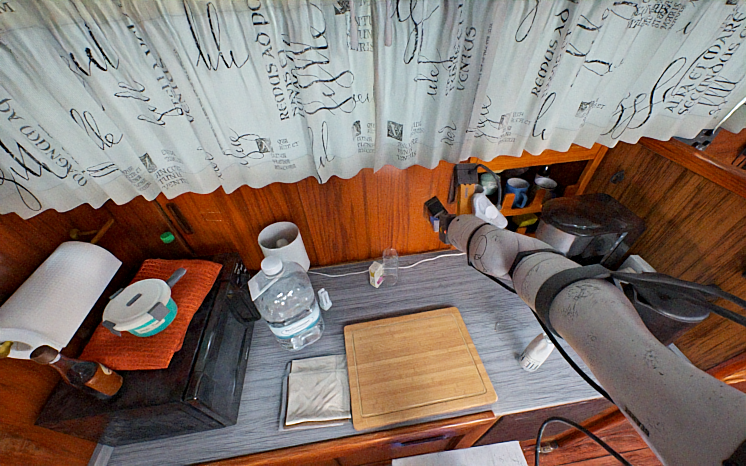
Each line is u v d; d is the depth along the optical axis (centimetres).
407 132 53.3
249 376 85.0
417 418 74.3
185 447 72.7
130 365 60.2
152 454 72.0
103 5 35.5
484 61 45.8
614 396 19.7
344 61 43.4
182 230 94.9
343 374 83.2
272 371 85.7
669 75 53.2
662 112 60.5
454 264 112.9
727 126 64.9
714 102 57.7
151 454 72.0
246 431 74.6
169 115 45.8
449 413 75.2
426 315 94.5
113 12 36.1
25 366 58.3
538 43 46.9
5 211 54.8
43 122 42.5
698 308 63.3
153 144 49.4
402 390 78.0
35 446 58.2
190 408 62.0
